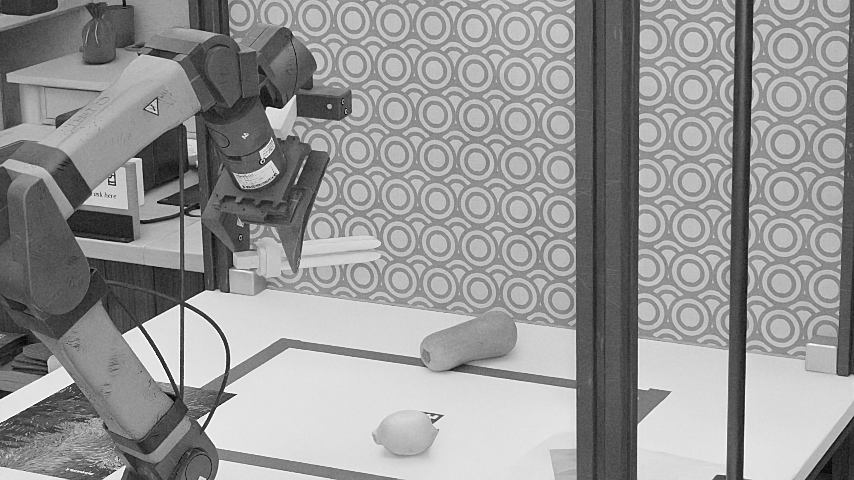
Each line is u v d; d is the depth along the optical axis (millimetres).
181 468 1906
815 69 2394
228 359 1873
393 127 2674
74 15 5596
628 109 1589
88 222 3107
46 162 1748
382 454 2240
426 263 2707
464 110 2619
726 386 2417
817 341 2457
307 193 1971
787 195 2452
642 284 2571
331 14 2670
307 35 2696
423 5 2606
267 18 2716
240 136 1899
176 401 1893
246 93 1868
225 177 1984
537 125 2578
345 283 2774
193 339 2633
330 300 2777
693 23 2447
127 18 5446
